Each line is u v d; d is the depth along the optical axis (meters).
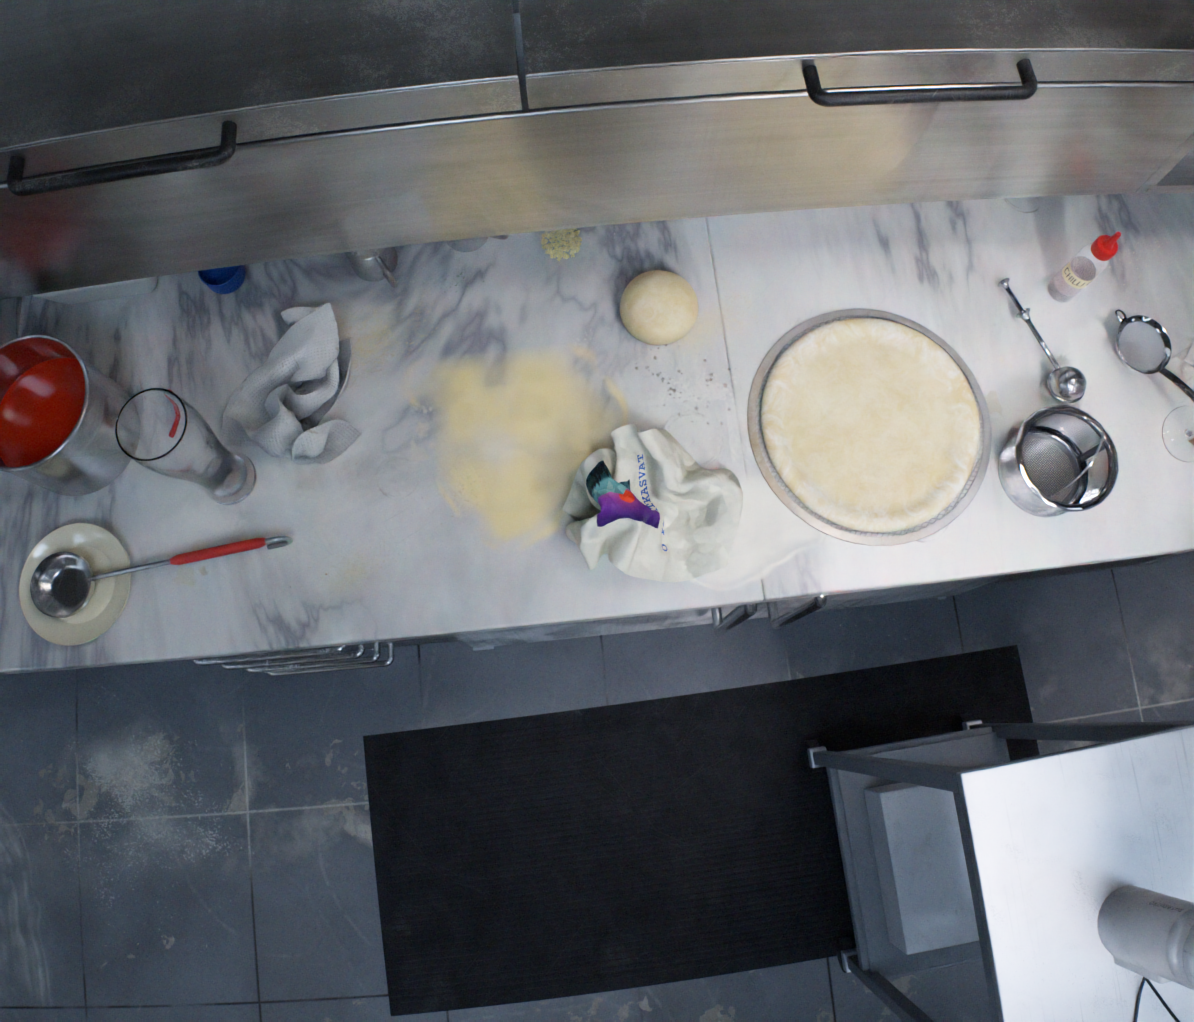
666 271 1.133
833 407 1.120
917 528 1.090
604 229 1.188
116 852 1.810
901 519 1.077
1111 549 1.085
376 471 1.105
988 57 0.786
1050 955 0.984
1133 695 1.902
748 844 1.824
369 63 0.766
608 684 1.907
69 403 1.047
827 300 1.165
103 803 1.835
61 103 0.759
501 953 1.768
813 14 0.782
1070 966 0.980
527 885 1.800
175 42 0.775
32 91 0.763
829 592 1.073
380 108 0.782
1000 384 1.138
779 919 1.787
